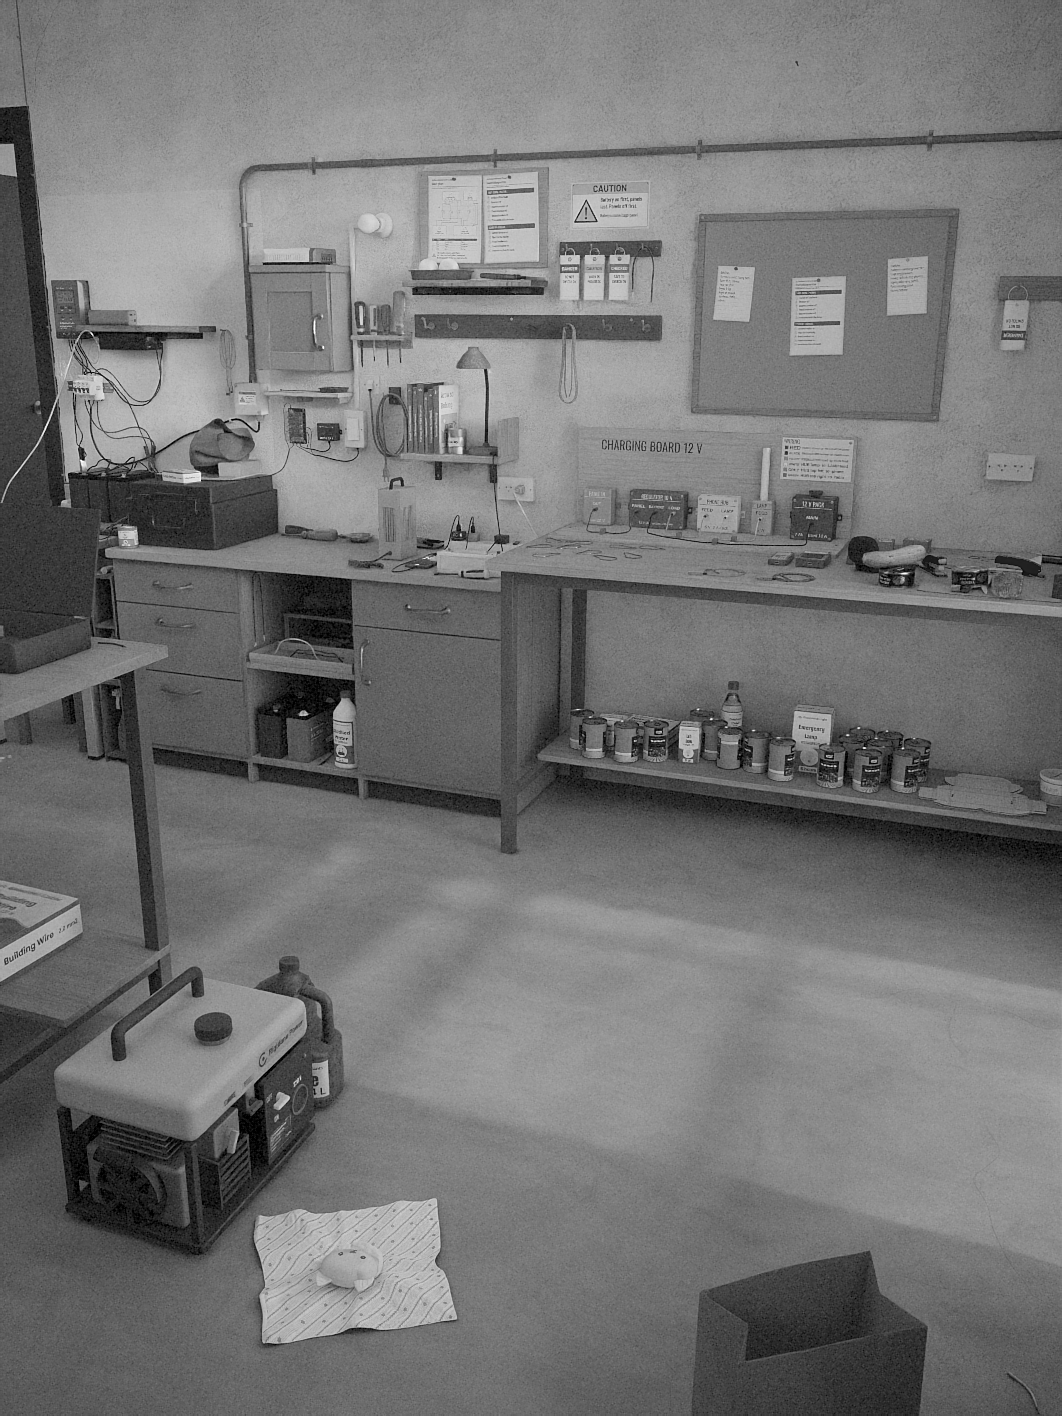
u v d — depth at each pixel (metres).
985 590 2.996
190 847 3.667
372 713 3.906
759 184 3.517
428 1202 2.196
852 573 3.232
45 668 2.344
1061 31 3.157
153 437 4.487
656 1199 2.220
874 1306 1.572
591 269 3.722
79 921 2.693
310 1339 1.913
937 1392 1.823
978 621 2.986
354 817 3.890
